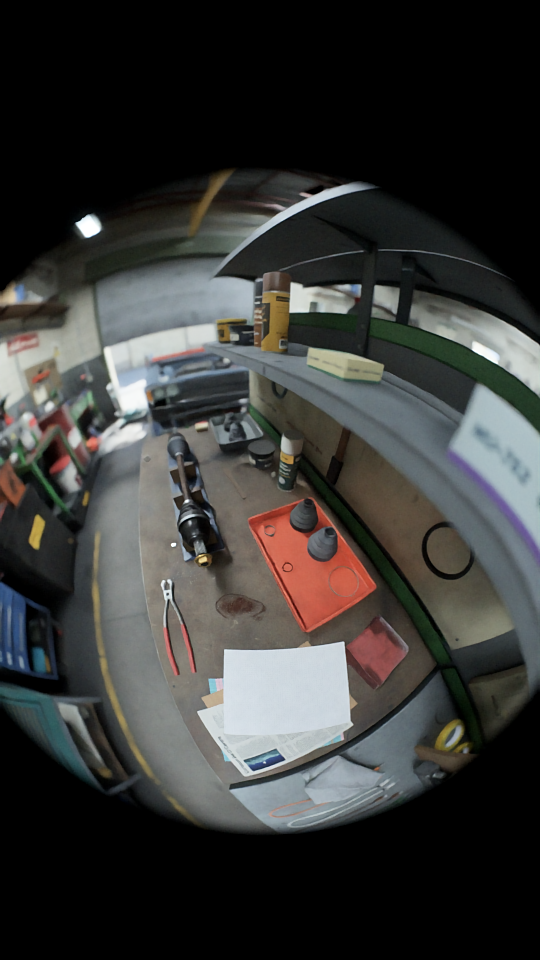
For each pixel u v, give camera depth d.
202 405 2.186
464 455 0.104
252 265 0.375
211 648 0.368
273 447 0.752
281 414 0.735
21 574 0.643
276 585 0.481
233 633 0.396
